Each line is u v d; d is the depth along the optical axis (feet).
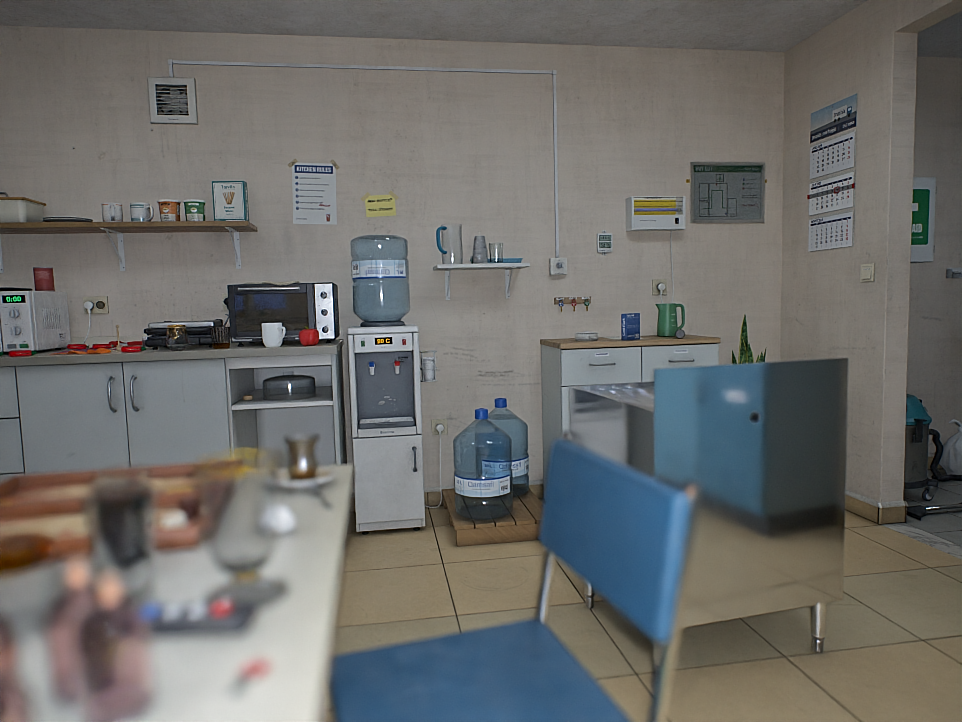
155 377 8.668
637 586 2.919
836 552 6.215
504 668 3.435
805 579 6.146
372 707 3.132
